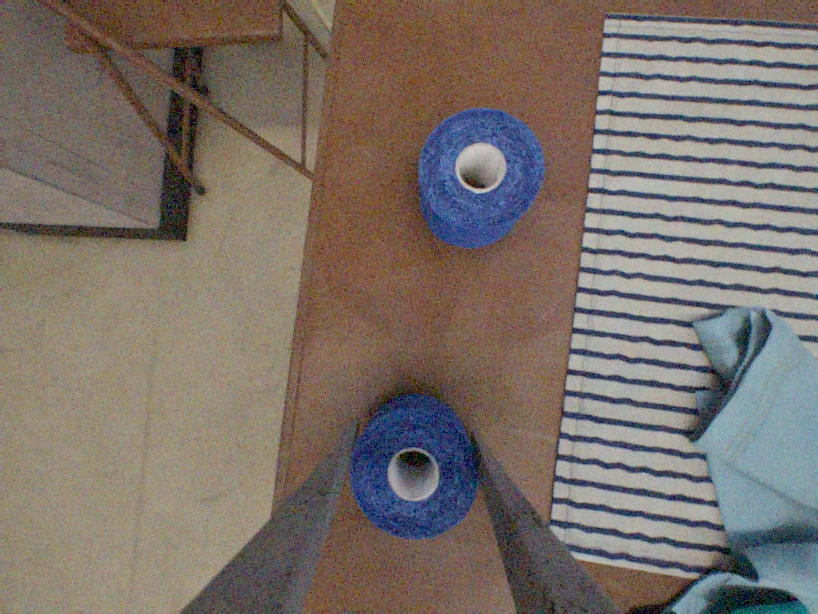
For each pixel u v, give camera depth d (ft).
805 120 0.630
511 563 0.351
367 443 0.536
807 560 0.529
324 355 0.672
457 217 0.544
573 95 0.665
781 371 0.558
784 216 0.624
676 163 0.641
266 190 3.187
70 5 1.320
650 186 0.643
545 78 0.670
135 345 3.197
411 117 0.685
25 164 1.920
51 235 3.314
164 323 3.189
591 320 0.636
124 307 3.224
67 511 3.160
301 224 3.146
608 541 0.615
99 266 3.263
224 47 3.290
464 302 0.659
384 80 0.693
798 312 0.612
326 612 0.647
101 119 2.354
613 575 0.615
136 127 2.631
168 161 2.945
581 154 0.658
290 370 0.680
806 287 0.613
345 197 0.686
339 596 0.646
